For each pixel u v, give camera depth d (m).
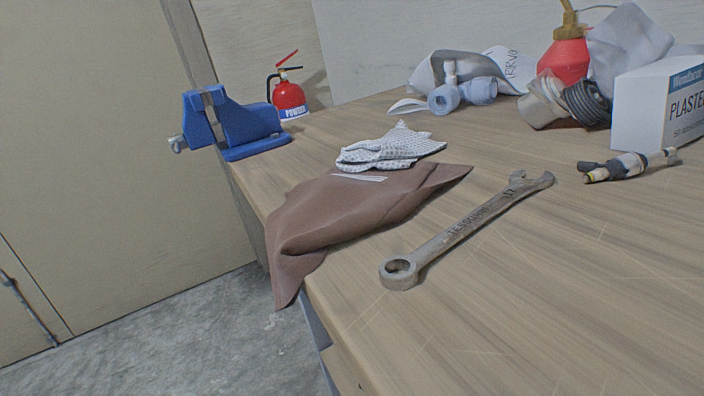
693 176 0.302
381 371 0.197
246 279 1.851
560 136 0.436
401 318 0.228
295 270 0.291
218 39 1.462
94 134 1.488
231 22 1.463
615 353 0.178
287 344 1.397
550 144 0.421
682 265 0.219
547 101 0.427
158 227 1.709
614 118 0.362
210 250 1.851
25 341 1.619
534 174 0.363
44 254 1.545
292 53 1.495
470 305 0.226
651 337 0.182
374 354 0.208
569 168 0.359
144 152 1.586
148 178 1.625
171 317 1.699
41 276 1.566
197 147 0.647
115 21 1.404
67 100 1.417
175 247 1.771
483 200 0.338
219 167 1.742
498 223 0.299
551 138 0.436
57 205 1.510
